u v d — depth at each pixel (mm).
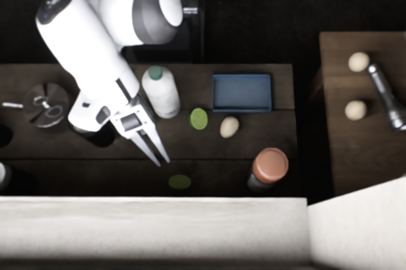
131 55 1635
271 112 856
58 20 456
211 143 835
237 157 825
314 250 545
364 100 787
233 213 589
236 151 829
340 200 432
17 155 832
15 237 582
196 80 883
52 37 470
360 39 832
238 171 816
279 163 624
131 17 501
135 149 833
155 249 574
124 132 623
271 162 624
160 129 847
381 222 326
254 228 582
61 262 570
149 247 575
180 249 574
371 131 767
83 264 569
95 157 829
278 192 801
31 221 589
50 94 801
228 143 835
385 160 748
